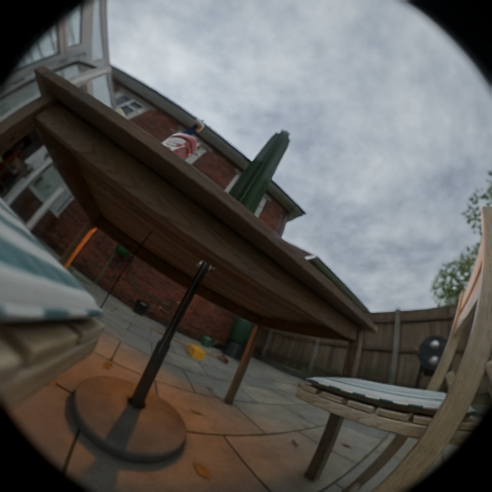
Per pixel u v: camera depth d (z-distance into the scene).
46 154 2.076
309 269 0.400
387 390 0.190
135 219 0.599
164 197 0.304
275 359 4.237
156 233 0.620
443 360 0.249
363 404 0.174
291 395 1.578
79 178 0.452
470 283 0.218
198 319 3.512
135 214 0.551
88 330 0.088
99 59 1.027
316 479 0.267
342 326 0.535
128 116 3.634
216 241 0.345
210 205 0.327
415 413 0.115
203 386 1.038
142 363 0.898
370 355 2.421
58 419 0.158
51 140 0.241
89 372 0.451
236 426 0.618
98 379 0.412
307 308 0.447
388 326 2.465
